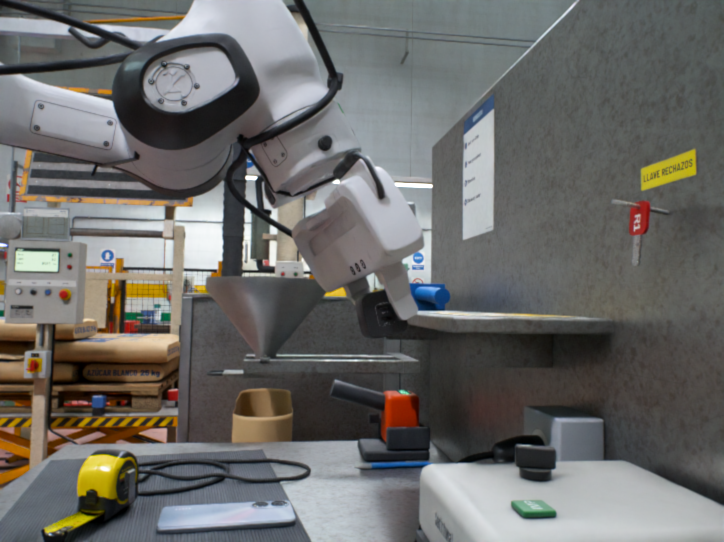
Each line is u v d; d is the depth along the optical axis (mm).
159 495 850
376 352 1803
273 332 1406
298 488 902
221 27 489
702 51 460
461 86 6888
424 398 1815
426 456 1072
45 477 925
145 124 458
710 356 443
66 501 817
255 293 1336
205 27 488
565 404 662
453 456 1070
